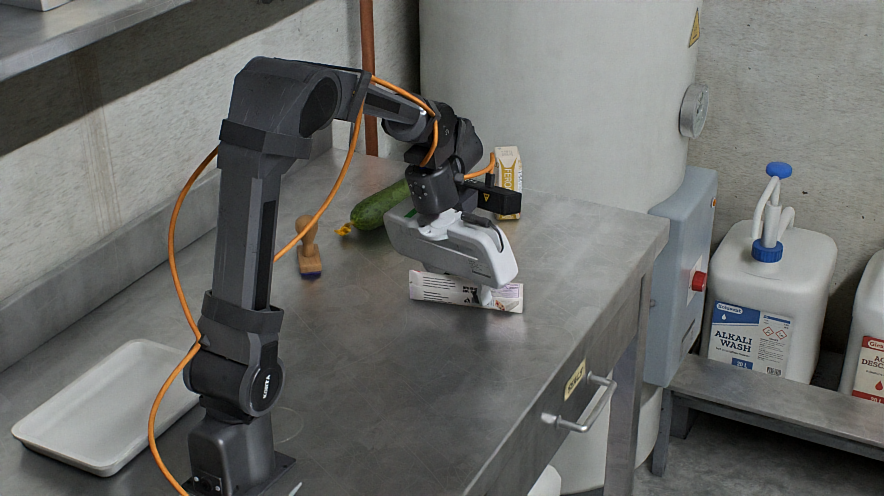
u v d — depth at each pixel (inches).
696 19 76.07
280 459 48.42
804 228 106.48
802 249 100.52
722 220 109.98
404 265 63.01
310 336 56.92
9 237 53.67
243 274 43.47
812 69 99.80
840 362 108.10
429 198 54.84
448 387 53.10
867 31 96.31
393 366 54.61
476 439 49.76
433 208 55.12
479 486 48.01
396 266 62.92
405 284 61.24
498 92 74.18
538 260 63.37
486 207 56.89
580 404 61.57
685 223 78.39
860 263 105.44
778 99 102.34
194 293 60.60
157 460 44.32
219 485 45.55
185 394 52.52
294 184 72.01
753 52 101.55
